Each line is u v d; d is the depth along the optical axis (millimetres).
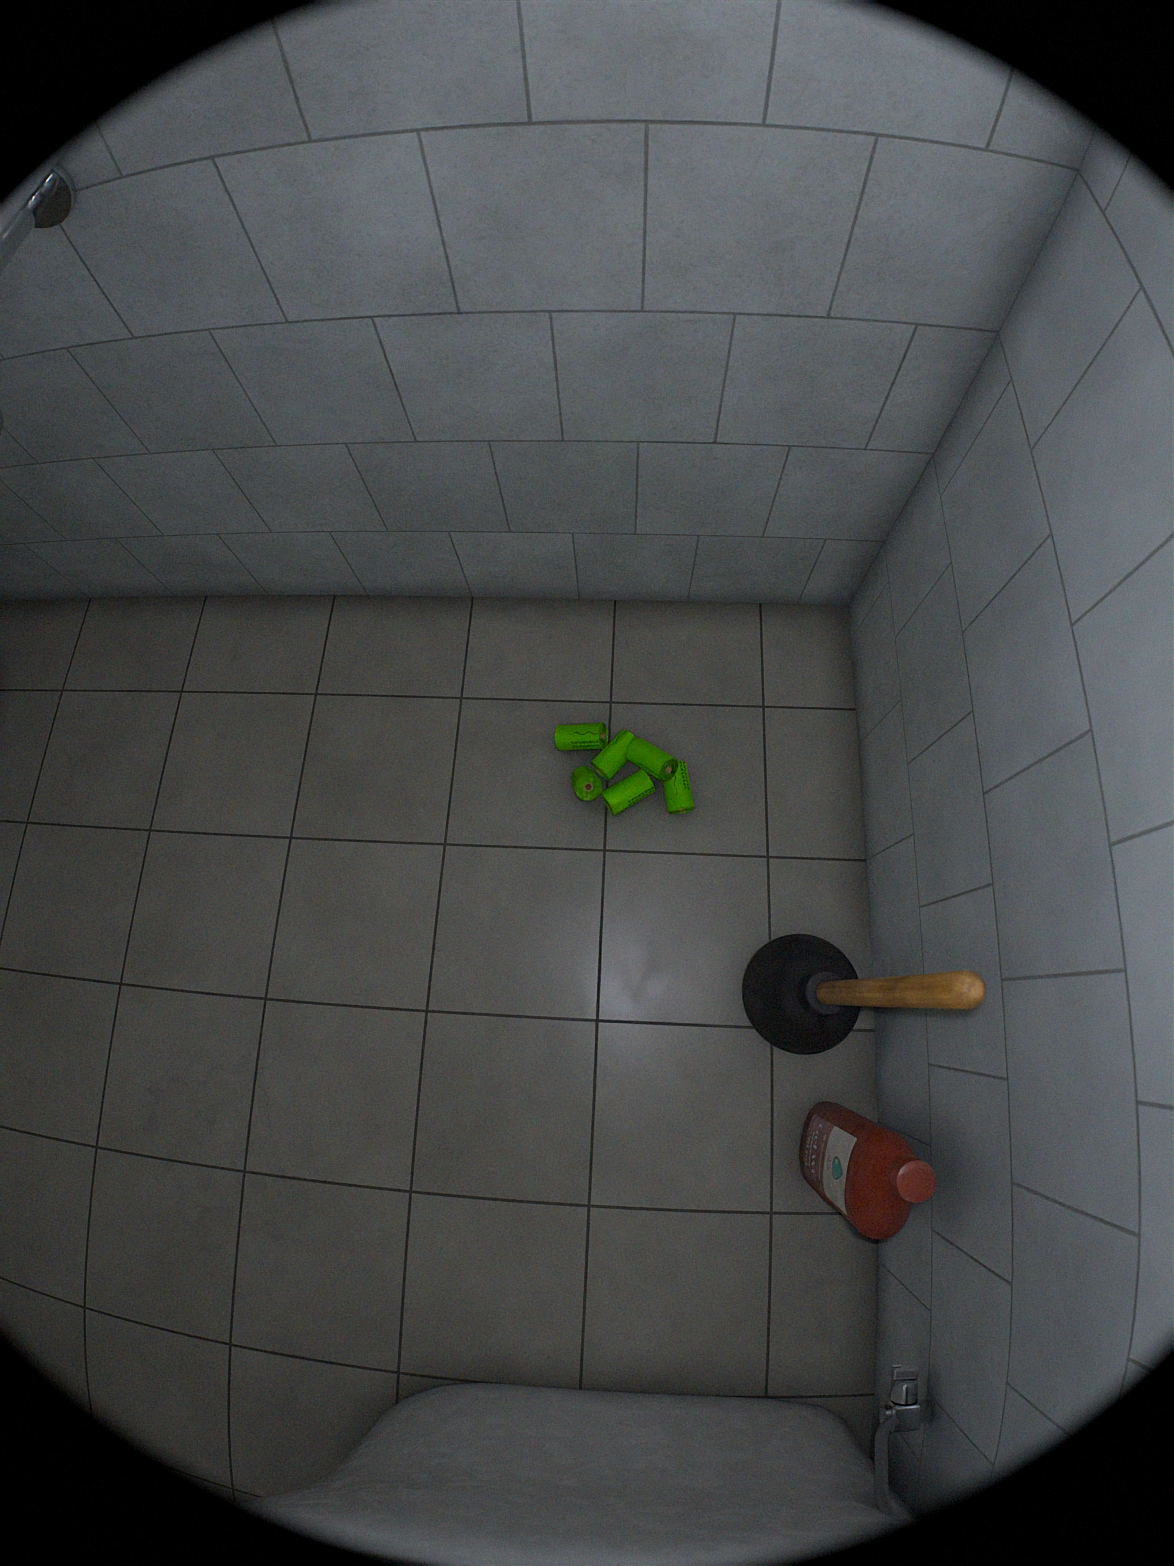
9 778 932
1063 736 459
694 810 884
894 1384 549
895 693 777
